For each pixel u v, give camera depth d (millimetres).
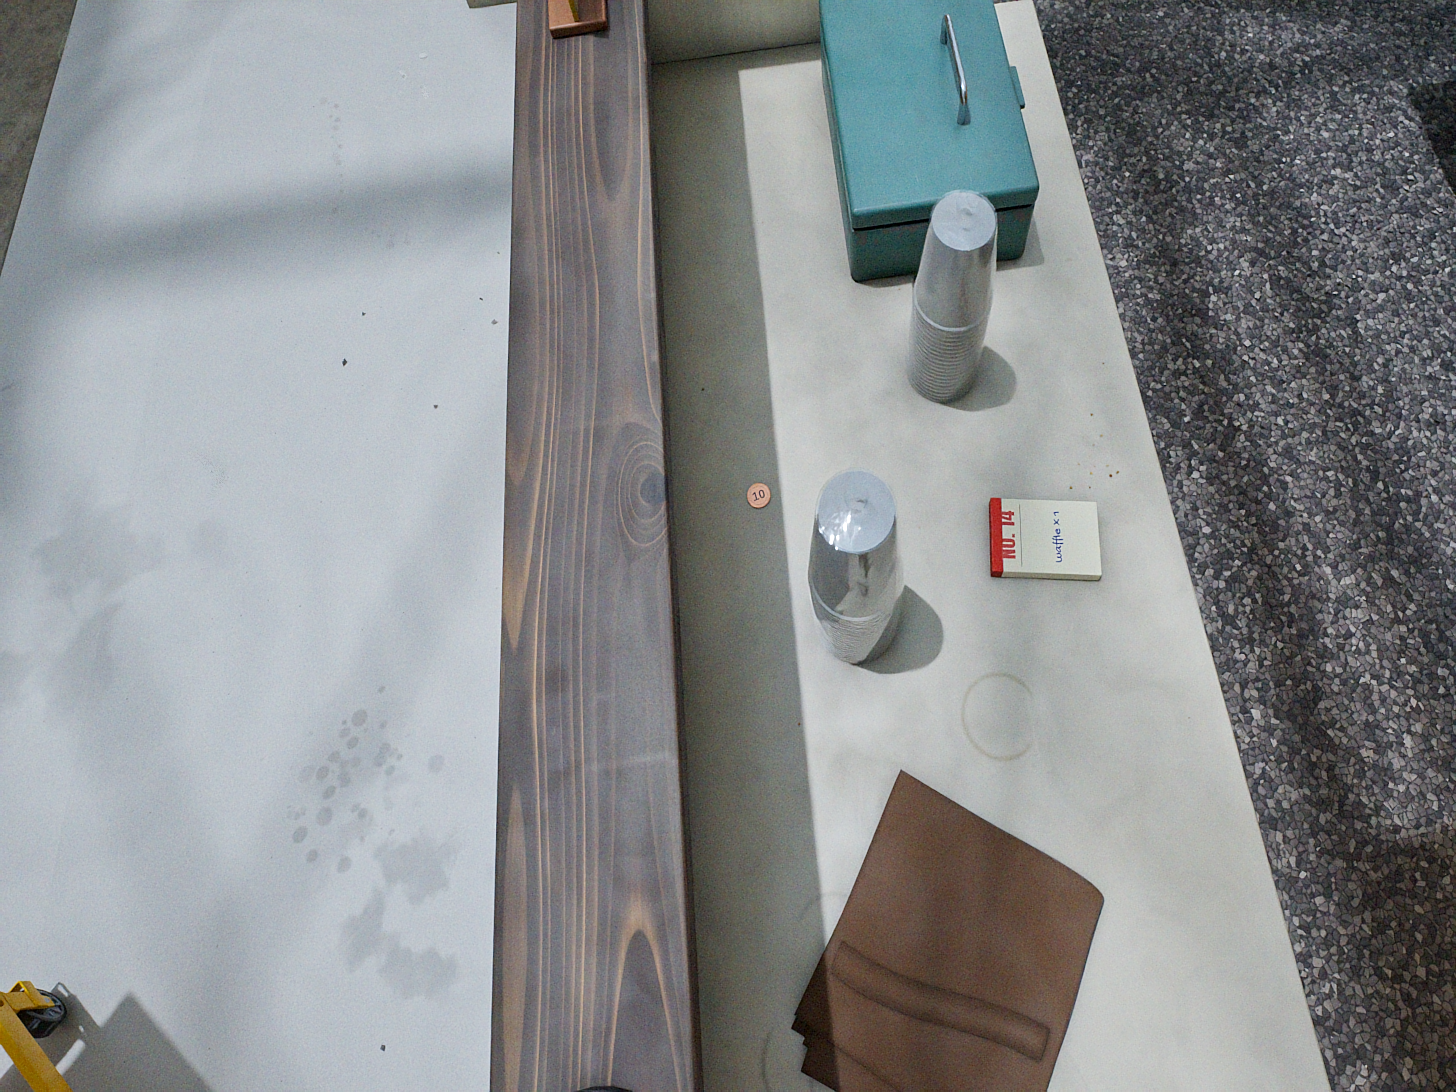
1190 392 1847
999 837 661
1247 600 1678
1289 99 2120
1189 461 1790
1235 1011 623
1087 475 775
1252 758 1575
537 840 433
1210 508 1751
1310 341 1883
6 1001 1389
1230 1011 623
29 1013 1412
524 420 518
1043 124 920
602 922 419
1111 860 661
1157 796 676
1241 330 1898
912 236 809
